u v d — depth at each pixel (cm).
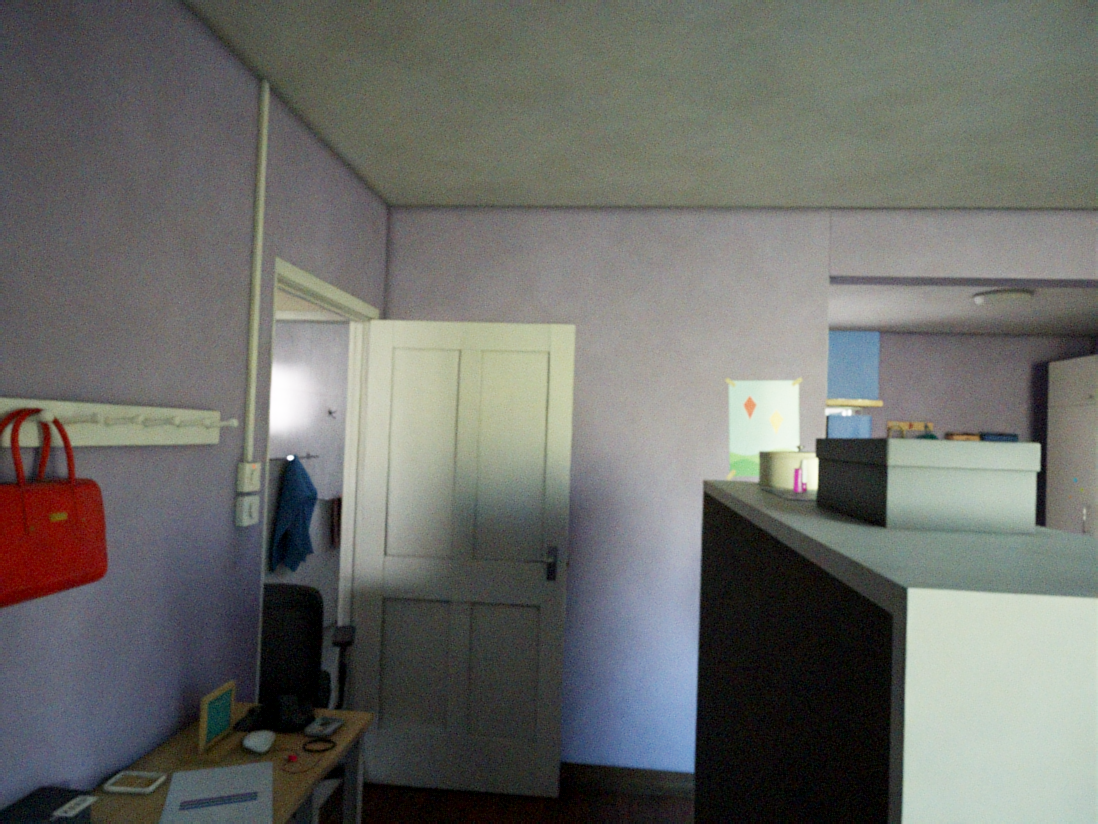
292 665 260.0
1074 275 306.4
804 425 315.9
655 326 323.7
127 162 161.9
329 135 258.1
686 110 228.4
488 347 316.1
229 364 206.3
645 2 172.6
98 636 157.8
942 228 312.4
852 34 182.8
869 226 315.5
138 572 170.2
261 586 229.2
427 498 318.0
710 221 322.5
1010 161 259.3
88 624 154.7
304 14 182.8
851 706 68.0
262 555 229.0
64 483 133.8
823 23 178.5
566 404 312.5
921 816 55.1
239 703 208.5
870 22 177.4
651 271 324.5
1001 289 465.0
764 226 320.0
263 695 258.6
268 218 225.6
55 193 142.0
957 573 63.0
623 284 325.6
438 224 335.1
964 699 55.0
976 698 54.9
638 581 321.3
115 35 156.8
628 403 323.9
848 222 316.4
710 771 164.5
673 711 318.2
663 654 319.3
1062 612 54.5
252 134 214.5
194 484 191.3
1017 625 54.8
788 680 93.1
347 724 196.5
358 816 200.5
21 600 122.2
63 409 143.5
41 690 142.6
